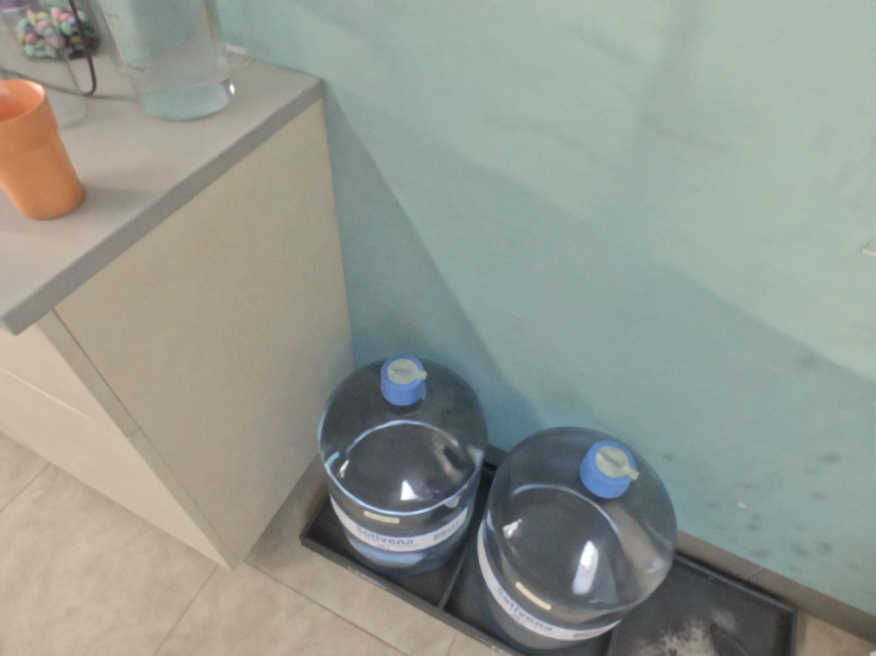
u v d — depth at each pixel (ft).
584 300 2.484
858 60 1.461
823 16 1.432
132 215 1.683
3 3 2.392
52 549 3.526
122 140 1.943
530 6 1.742
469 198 2.383
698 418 2.672
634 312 2.401
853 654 3.285
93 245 1.592
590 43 1.737
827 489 2.606
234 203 2.095
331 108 2.386
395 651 3.227
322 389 3.472
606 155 1.968
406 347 3.401
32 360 1.855
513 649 3.126
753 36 1.531
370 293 3.187
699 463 2.899
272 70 2.313
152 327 1.935
